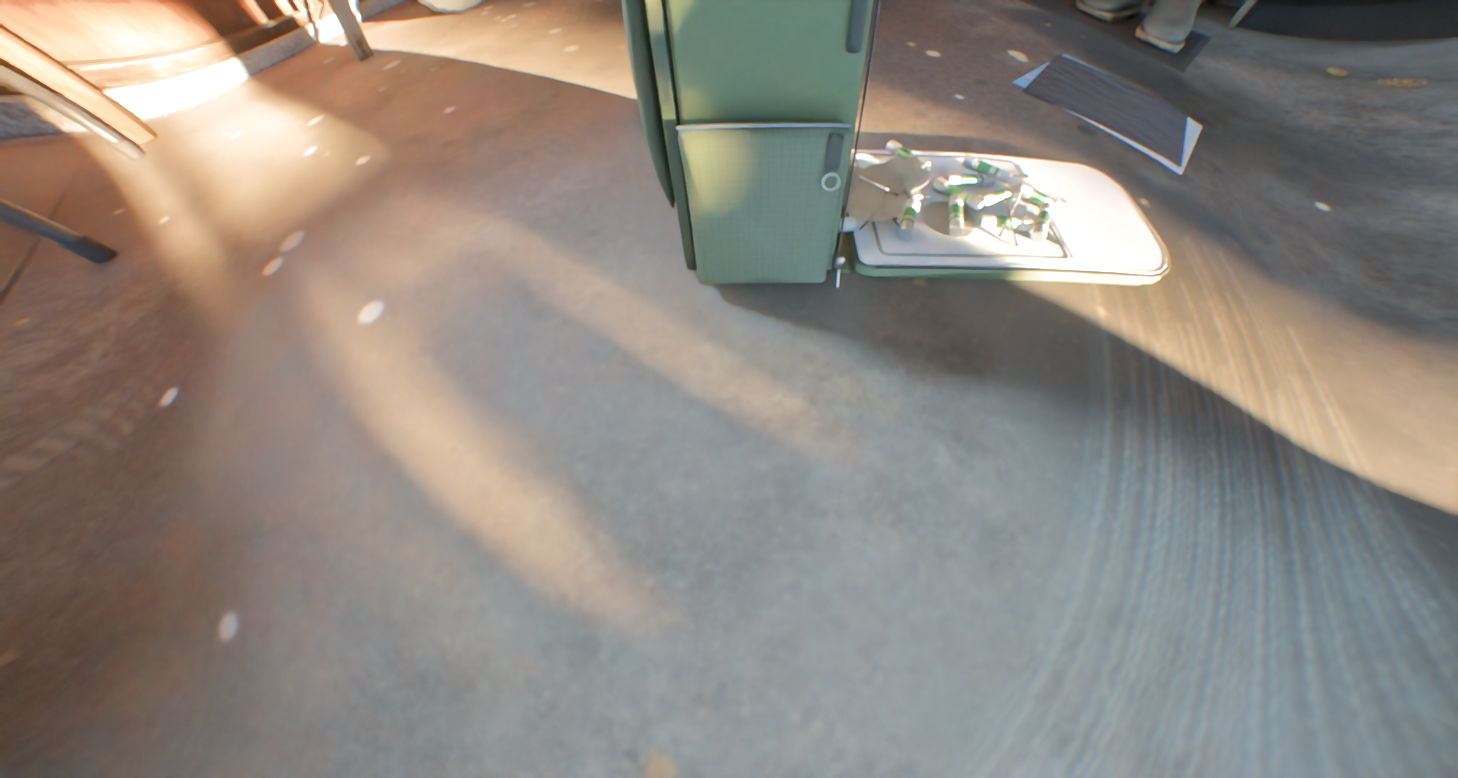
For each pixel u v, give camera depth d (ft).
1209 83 2.375
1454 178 1.722
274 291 1.514
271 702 0.804
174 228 1.907
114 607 0.910
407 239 1.593
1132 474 1.027
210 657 0.848
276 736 0.769
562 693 0.849
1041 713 0.782
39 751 0.773
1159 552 0.922
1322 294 1.334
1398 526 0.895
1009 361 1.213
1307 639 0.781
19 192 2.267
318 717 0.796
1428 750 0.694
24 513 1.064
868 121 1.863
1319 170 1.812
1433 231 1.518
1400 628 0.786
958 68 2.172
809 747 0.789
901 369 1.214
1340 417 1.062
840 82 0.887
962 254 1.353
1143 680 0.785
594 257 1.477
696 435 1.138
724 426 1.148
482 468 1.110
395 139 2.041
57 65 2.379
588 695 0.848
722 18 0.784
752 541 1.001
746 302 1.351
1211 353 1.203
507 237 1.556
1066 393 1.155
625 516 1.039
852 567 0.963
